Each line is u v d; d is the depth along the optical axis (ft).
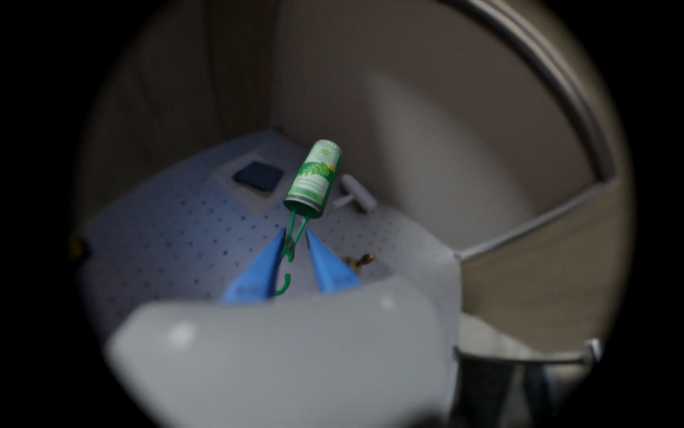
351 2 0.677
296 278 1.103
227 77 2.208
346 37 0.951
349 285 0.208
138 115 1.265
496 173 1.182
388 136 1.554
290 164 1.838
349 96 1.410
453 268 1.991
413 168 1.675
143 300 0.447
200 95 2.364
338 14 0.791
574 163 0.597
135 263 0.512
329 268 0.254
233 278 0.885
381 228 1.837
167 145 2.301
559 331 2.360
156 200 0.812
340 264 0.275
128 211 0.608
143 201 0.730
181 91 1.864
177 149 2.638
